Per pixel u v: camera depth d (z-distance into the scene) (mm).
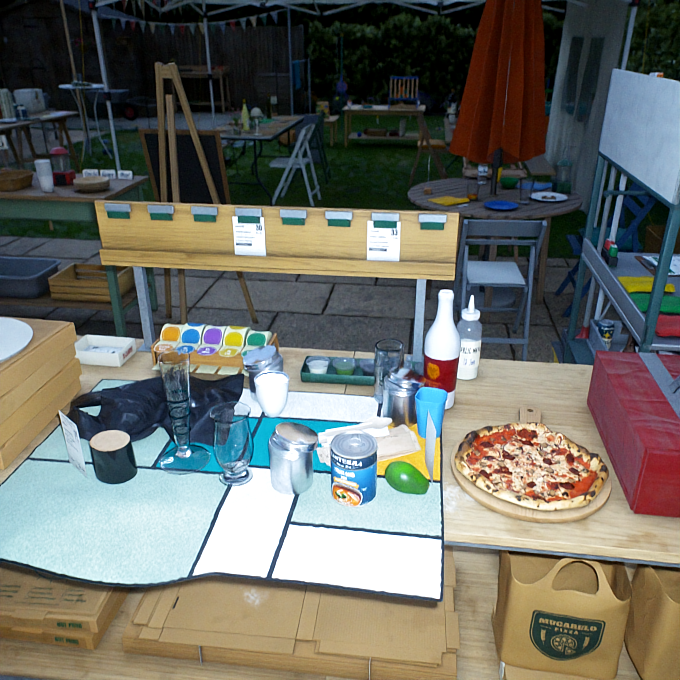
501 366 1723
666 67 9064
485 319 4140
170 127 3394
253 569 1065
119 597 1721
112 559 1148
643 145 1900
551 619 1405
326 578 1048
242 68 15116
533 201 4007
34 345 1416
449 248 1559
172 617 1618
